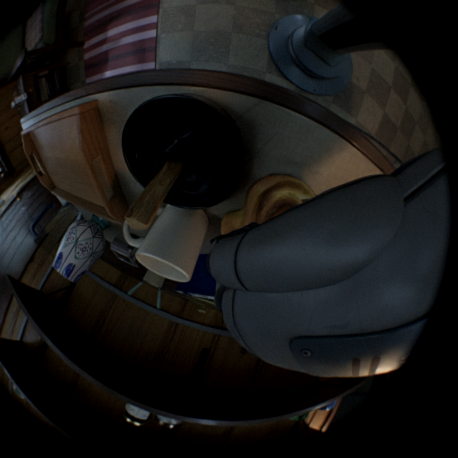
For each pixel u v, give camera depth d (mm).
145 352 319
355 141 70
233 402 154
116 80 105
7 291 259
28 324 232
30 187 763
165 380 243
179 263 157
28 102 470
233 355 326
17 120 601
